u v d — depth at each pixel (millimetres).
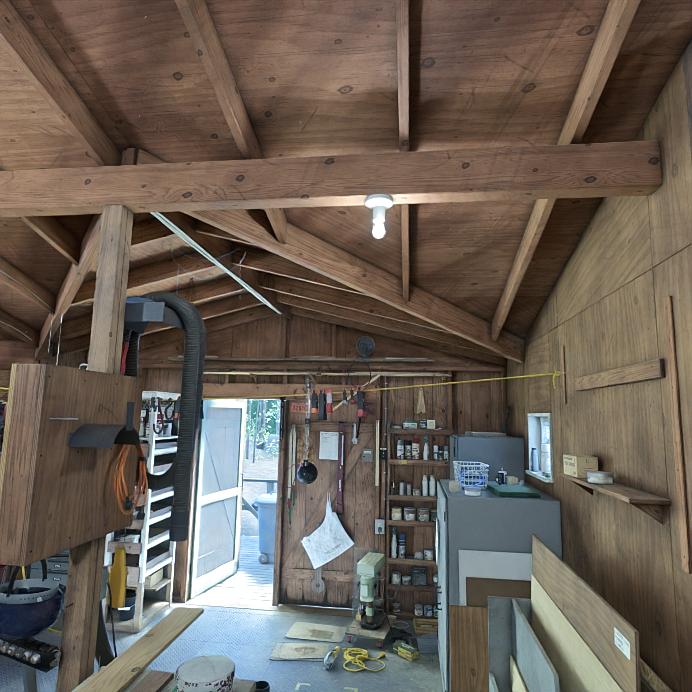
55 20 1671
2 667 3496
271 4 1584
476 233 2672
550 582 2271
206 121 2046
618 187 1815
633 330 2020
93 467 1852
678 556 1676
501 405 4715
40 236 2924
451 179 1895
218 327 5065
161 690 1731
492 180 1873
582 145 1848
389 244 2813
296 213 2590
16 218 2765
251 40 1702
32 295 3424
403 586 4455
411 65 1759
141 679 1802
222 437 5532
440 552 3492
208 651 3797
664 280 1776
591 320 2489
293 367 4944
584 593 1839
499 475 3554
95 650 2087
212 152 2209
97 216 2580
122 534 4331
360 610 4279
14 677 3369
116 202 2067
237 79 1850
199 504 4970
